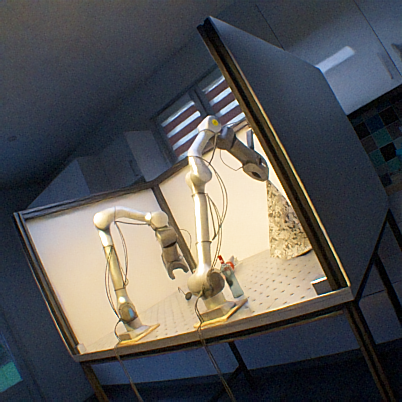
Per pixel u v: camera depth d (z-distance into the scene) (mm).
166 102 3013
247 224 2003
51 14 1779
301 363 2136
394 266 1663
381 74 1752
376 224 1125
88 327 1576
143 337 1210
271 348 2163
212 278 990
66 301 1554
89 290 1670
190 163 1164
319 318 783
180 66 2868
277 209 1397
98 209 1927
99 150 3601
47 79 2344
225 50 784
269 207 1416
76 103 2880
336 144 1154
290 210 1378
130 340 1210
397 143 2065
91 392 3538
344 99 1891
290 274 1107
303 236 1349
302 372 2094
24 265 3655
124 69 2742
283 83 987
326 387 1789
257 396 2065
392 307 1697
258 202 1939
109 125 3455
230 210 2050
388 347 1802
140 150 2945
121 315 1226
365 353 731
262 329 886
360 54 1792
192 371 2603
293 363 2170
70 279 1620
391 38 1684
